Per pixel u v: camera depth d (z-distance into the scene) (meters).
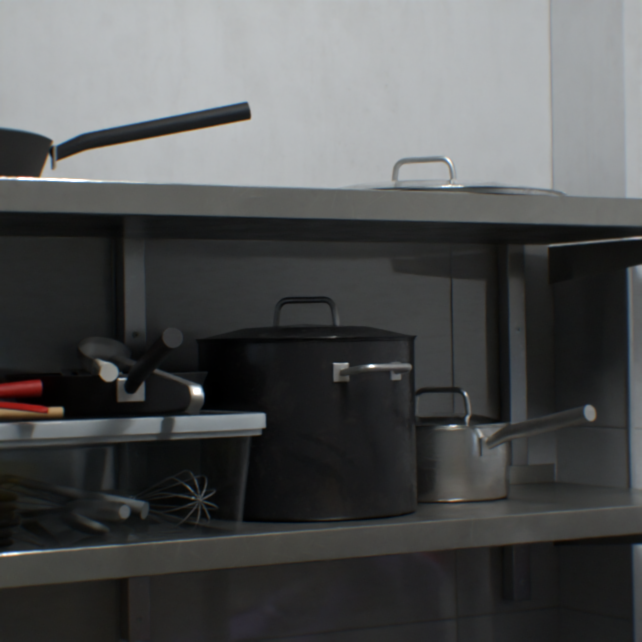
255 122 2.852
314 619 2.884
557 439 3.128
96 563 2.197
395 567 2.963
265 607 2.840
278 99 2.873
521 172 3.111
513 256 3.052
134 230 2.515
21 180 2.158
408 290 2.985
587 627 3.065
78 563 2.186
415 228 2.574
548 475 3.074
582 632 3.076
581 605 3.078
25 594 2.641
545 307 3.126
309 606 2.880
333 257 2.914
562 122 3.117
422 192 2.445
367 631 2.934
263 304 2.848
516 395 3.050
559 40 3.123
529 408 3.105
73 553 2.183
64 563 2.176
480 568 3.048
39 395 2.273
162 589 2.752
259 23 2.859
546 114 3.140
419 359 2.993
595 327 3.041
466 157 3.054
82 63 2.706
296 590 2.869
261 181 2.855
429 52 3.020
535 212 2.540
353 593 2.922
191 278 2.786
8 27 2.649
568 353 3.101
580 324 3.074
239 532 2.333
